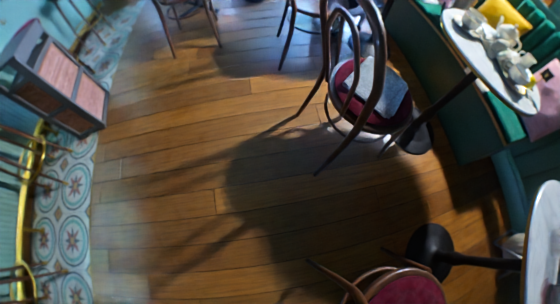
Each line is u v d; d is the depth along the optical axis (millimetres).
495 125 776
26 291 666
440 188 1067
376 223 1000
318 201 1042
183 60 1388
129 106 1243
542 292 220
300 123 1199
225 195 1046
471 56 478
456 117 1074
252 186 1066
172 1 1001
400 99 692
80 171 1063
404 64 1422
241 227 990
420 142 1142
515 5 612
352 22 381
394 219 1006
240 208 1025
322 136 1172
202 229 980
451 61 1003
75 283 801
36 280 752
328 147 1149
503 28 494
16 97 575
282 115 1217
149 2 1783
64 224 927
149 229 965
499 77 457
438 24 992
